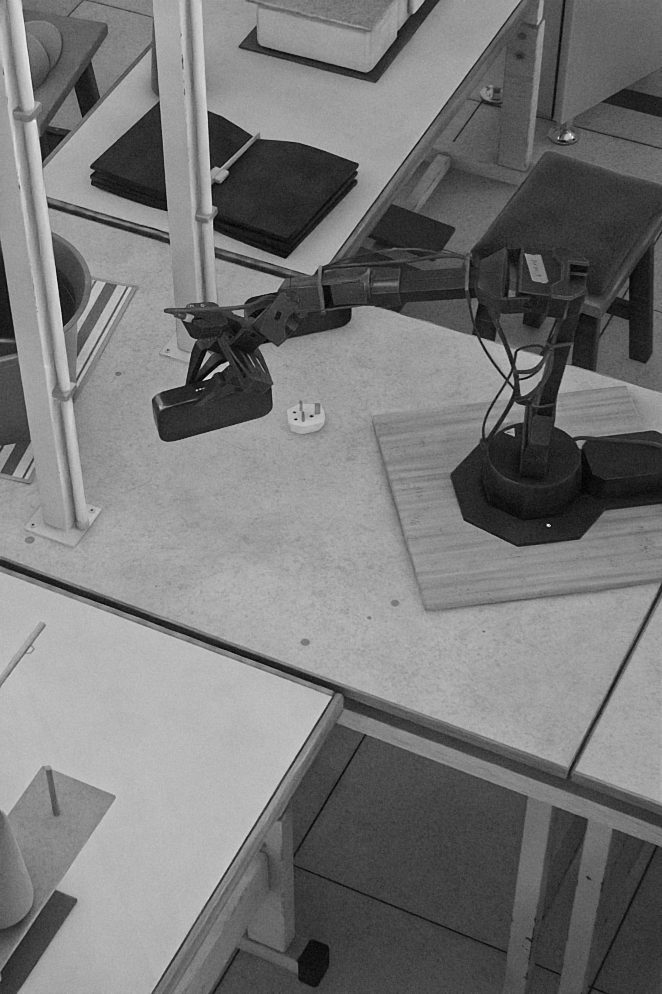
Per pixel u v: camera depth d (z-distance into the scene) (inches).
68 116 194.42
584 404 125.13
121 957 102.63
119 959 102.56
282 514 121.51
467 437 123.90
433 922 135.14
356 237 137.64
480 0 154.40
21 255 105.62
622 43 180.72
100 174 141.35
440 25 152.62
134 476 124.26
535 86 174.96
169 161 119.67
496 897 136.03
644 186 154.56
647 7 179.87
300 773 110.08
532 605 115.85
